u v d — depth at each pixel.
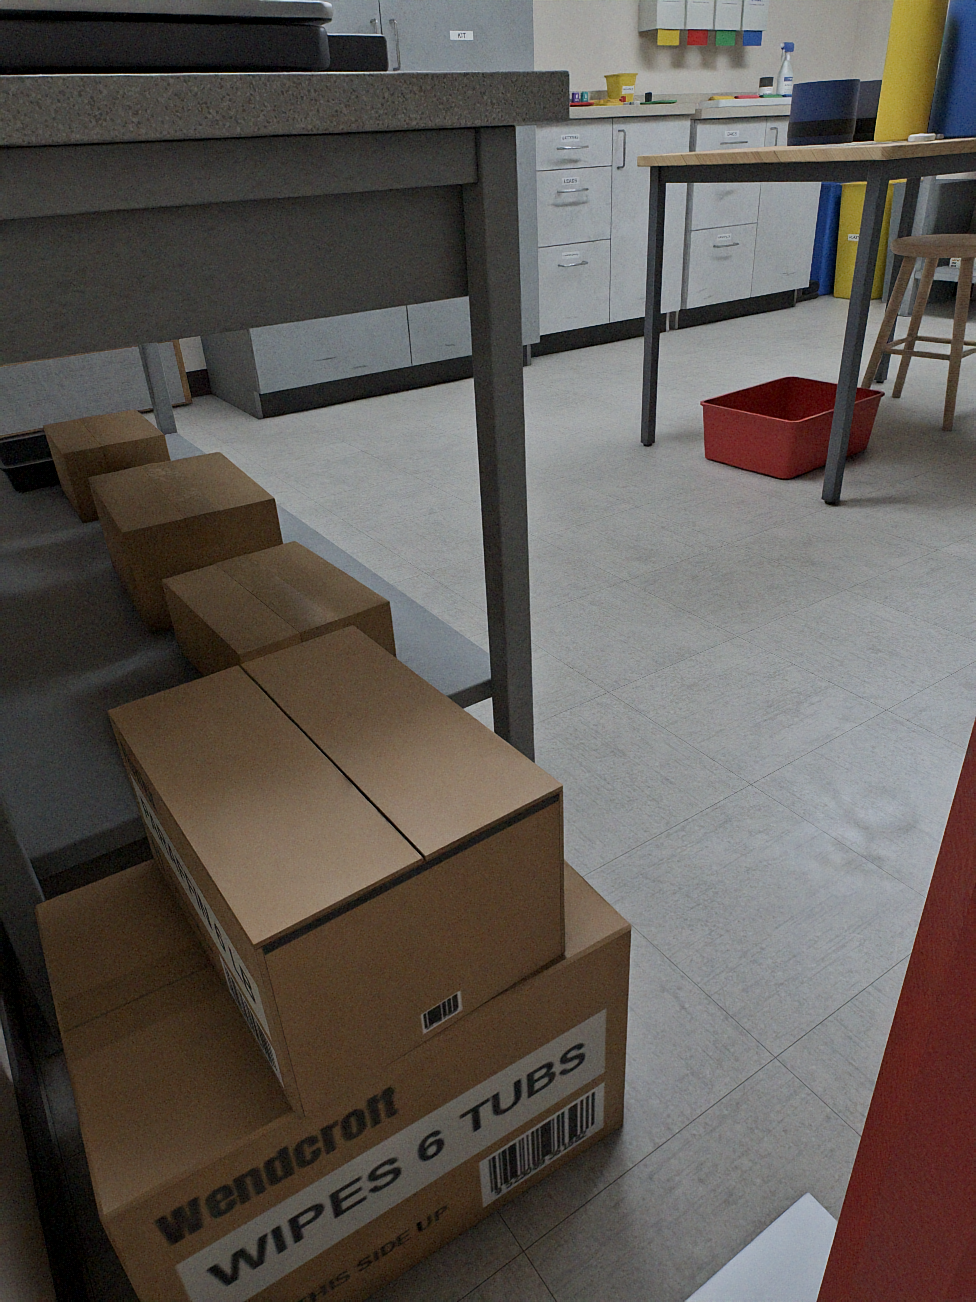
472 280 0.883
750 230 4.124
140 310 0.746
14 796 0.964
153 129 0.632
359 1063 0.571
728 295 4.207
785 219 4.220
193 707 0.693
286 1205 0.596
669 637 1.603
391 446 2.751
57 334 0.718
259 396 3.094
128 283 0.733
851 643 1.551
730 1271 0.697
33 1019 0.947
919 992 0.093
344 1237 0.647
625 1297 0.690
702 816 1.176
